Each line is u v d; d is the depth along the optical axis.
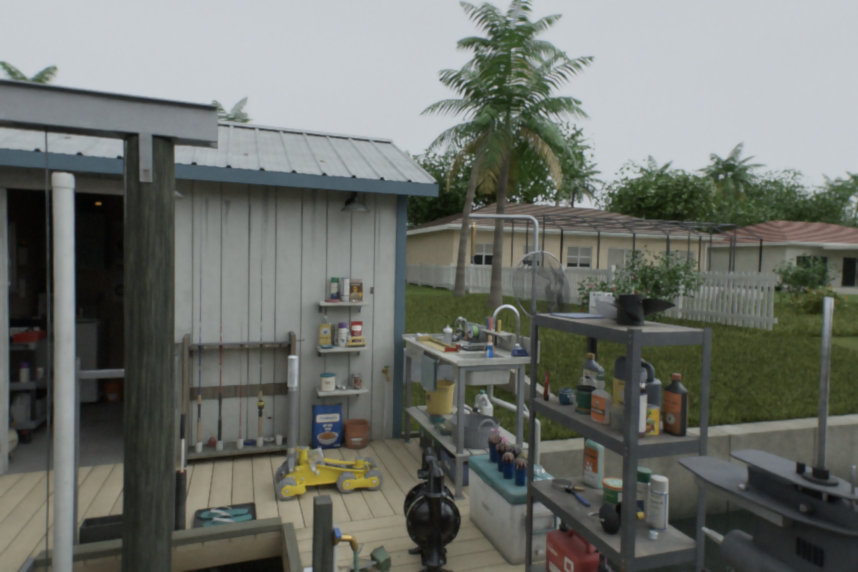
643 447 1.971
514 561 2.814
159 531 2.648
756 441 5.801
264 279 4.382
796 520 1.382
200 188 4.196
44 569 2.754
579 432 2.237
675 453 2.020
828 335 1.387
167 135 2.554
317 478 3.638
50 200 5.897
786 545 1.474
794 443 5.980
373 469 3.725
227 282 4.292
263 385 4.399
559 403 2.531
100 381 5.836
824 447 1.399
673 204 42.950
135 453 2.588
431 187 4.494
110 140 4.140
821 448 1.401
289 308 4.457
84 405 5.691
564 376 7.002
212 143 2.765
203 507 3.401
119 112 2.534
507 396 6.804
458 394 3.572
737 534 1.622
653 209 44.892
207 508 3.326
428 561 2.653
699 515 2.068
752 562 1.534
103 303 6.221
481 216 3.683
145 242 2.548
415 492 2.870
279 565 4.224
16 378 4.731
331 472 3.665
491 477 3.001
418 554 2.898
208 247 4.235
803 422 6.218
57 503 2.465
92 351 5.652
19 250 5.303
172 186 2.638
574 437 5.422
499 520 2.915
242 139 4.900
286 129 5.536
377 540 3.034
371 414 4.740
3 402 3.884
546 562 2.603
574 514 2.306
